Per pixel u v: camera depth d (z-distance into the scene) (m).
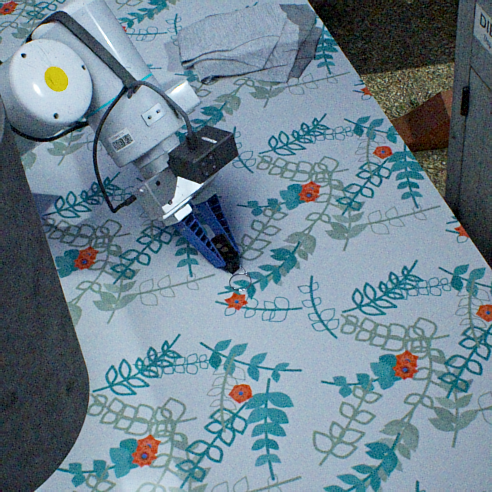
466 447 1.121
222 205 1.405
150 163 1.263
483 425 1.138
